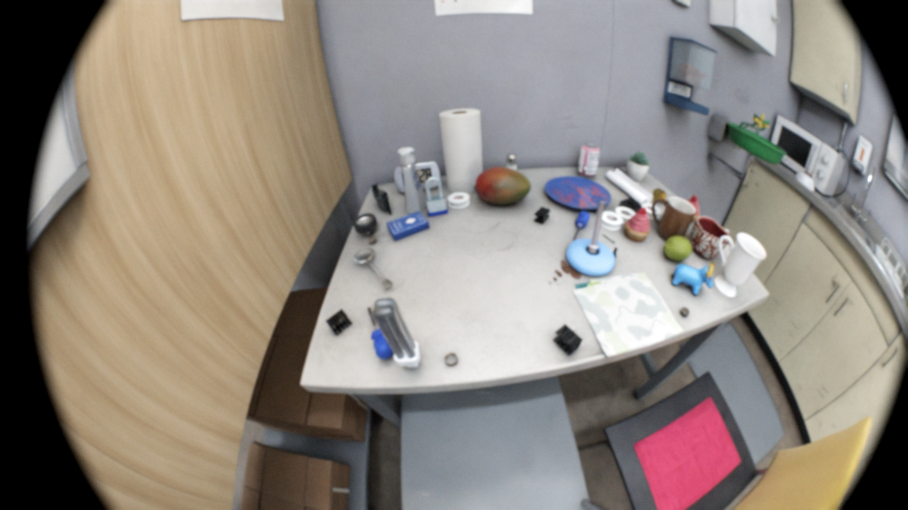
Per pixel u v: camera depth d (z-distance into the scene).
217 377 0.222
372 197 0.794
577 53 0.637
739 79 0.609
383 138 0.777
